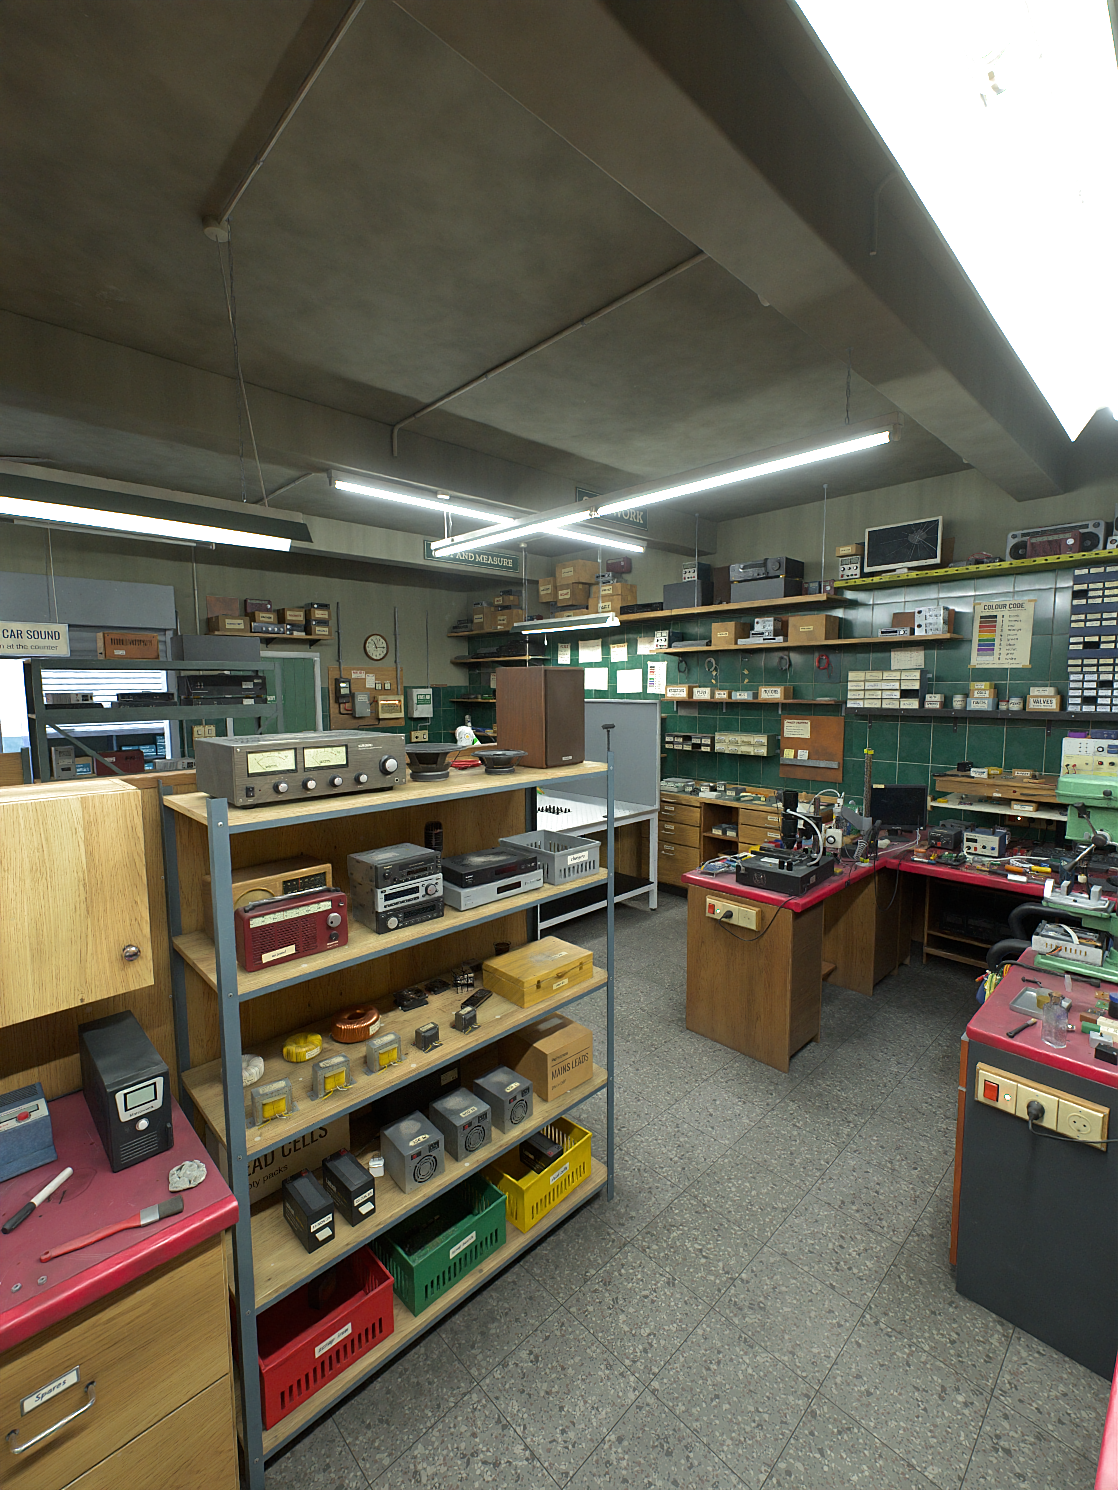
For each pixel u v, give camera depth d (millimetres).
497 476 3740
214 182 1684
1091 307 1050
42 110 1473
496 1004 1957
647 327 2384
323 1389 1547
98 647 3580
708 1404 1599
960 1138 1852
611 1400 1609
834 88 1433
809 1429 1545
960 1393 1620
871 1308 1839
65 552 5130
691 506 4816
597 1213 2172
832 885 3067
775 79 1360
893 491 4349
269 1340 1660
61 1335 1014
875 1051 3106
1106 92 656
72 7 1251
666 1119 2635
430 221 1830
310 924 1508
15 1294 986
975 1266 1847
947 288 2159
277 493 4334
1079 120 735
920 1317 1812
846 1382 1647
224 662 3763
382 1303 1651
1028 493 3682
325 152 1591
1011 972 2144
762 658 5113
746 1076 2917
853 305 1820
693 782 5497
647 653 5919
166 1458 1133
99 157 1603
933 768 4294
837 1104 2720
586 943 4416
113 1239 1081
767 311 2288
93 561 5257
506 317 2311
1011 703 3849
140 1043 1366
